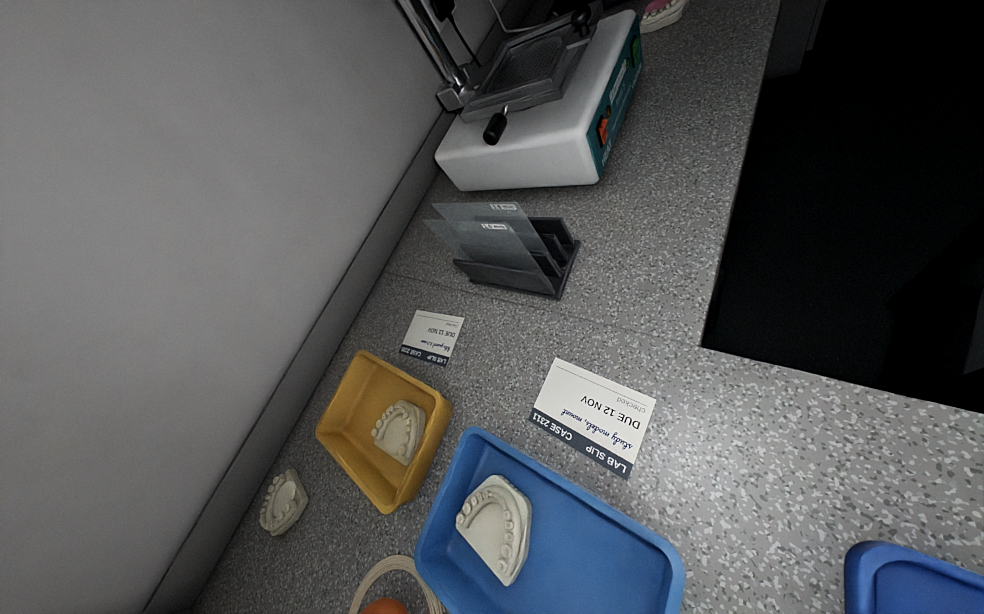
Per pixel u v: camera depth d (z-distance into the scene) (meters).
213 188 0.405
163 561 0.431
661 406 0.269
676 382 0.271
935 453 0.186
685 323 0.288
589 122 0.351
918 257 0.865
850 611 0.170
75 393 0.346
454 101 0.486
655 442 0.260
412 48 0.590
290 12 0.436
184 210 0.388
